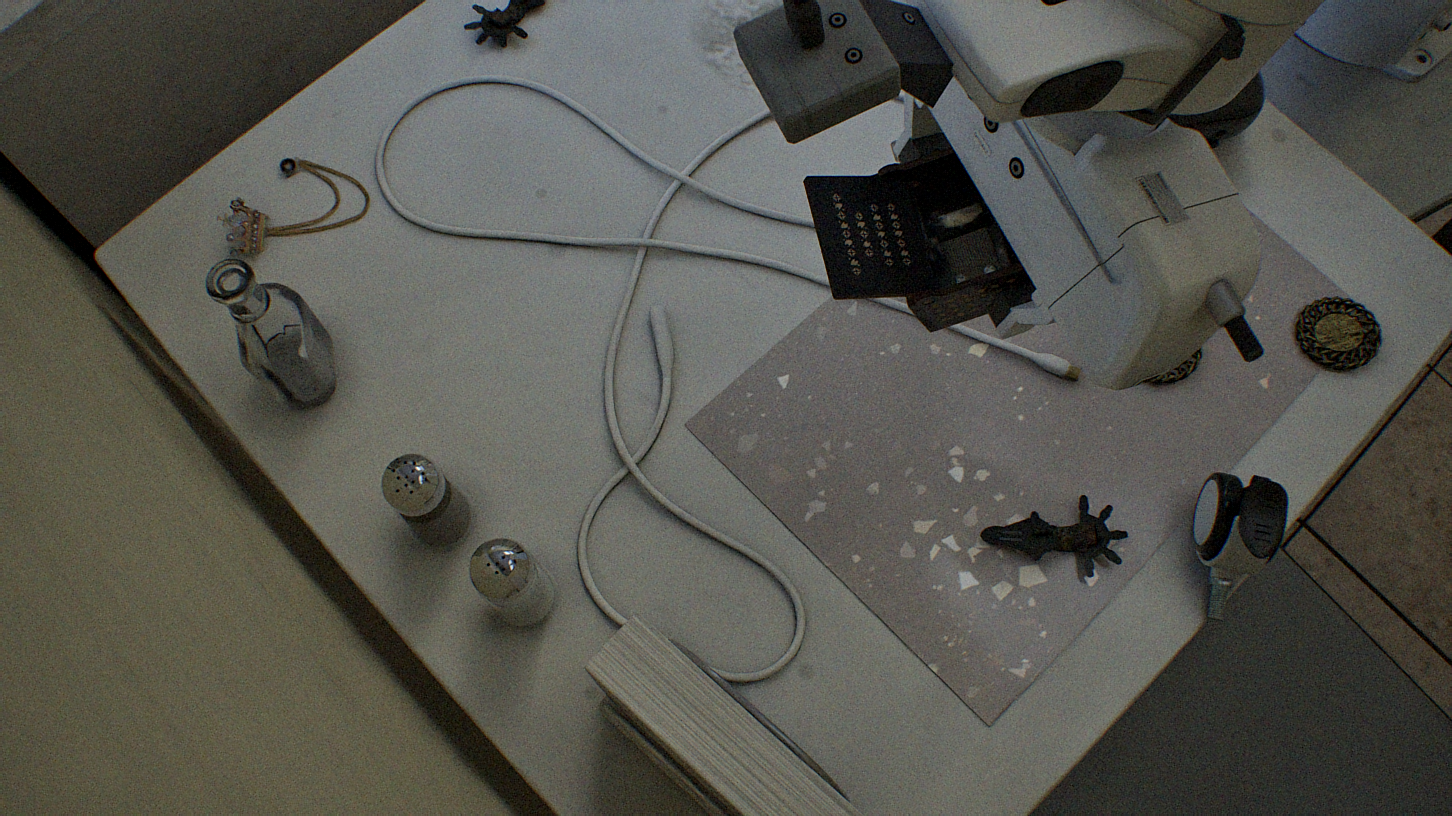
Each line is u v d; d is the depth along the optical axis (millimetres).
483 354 770
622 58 847
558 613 713
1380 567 1464
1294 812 931
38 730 208
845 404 755
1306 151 820
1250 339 396
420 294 785
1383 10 875
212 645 380
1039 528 715
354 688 562
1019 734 686
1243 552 674
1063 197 437
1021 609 710
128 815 215
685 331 774
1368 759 944
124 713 257
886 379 761
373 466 745
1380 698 961
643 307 780
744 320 777
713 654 704
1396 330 772
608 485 734
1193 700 964
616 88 839
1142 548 722
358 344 773
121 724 250
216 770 284
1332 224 800
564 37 854
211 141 947
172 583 397
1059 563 720
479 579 635
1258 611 988
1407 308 778
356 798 391
